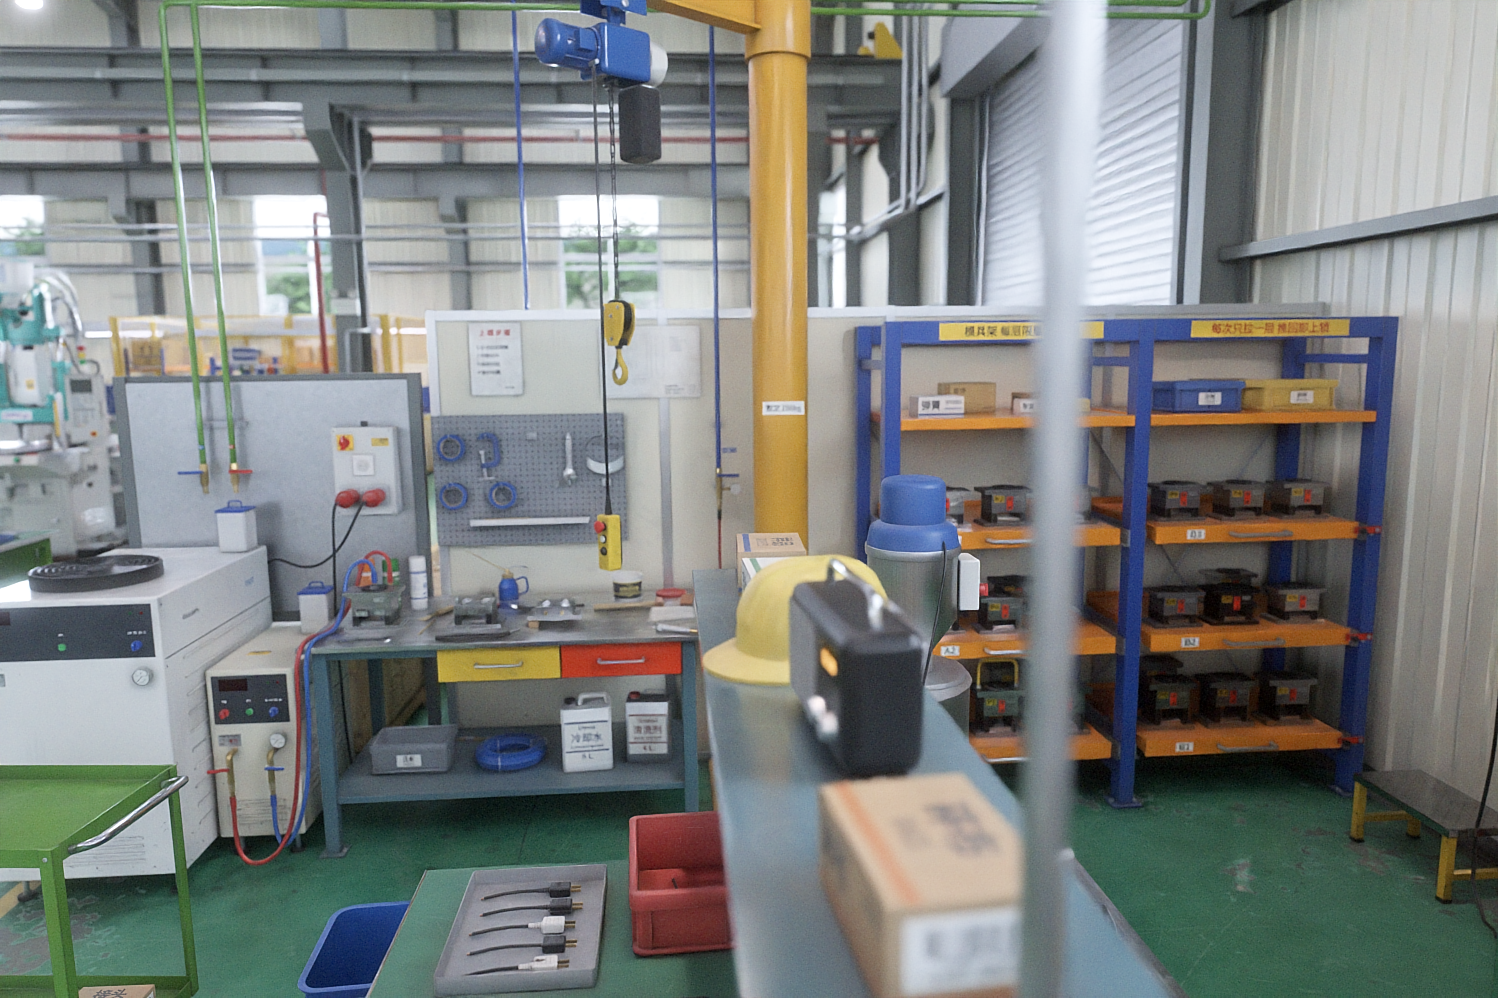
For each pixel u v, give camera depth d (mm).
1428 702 3855
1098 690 4516
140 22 16214
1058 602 459
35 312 8693
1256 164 4888
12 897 3386
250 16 16331
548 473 4186
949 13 4017
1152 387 3967
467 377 4142
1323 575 4434
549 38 3049
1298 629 3926
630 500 4270
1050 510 454
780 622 1291
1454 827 3210
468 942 1748
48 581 3284
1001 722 4038
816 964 687
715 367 4148
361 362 10948
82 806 2403
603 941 1753
